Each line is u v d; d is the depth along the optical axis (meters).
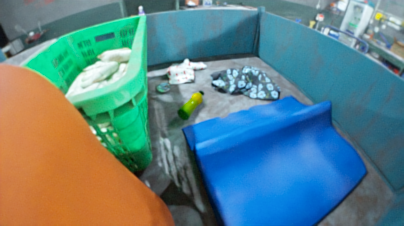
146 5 2.259
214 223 0.323
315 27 3.612
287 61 0.780
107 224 0.086
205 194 0.379
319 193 0.320
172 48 0.882
